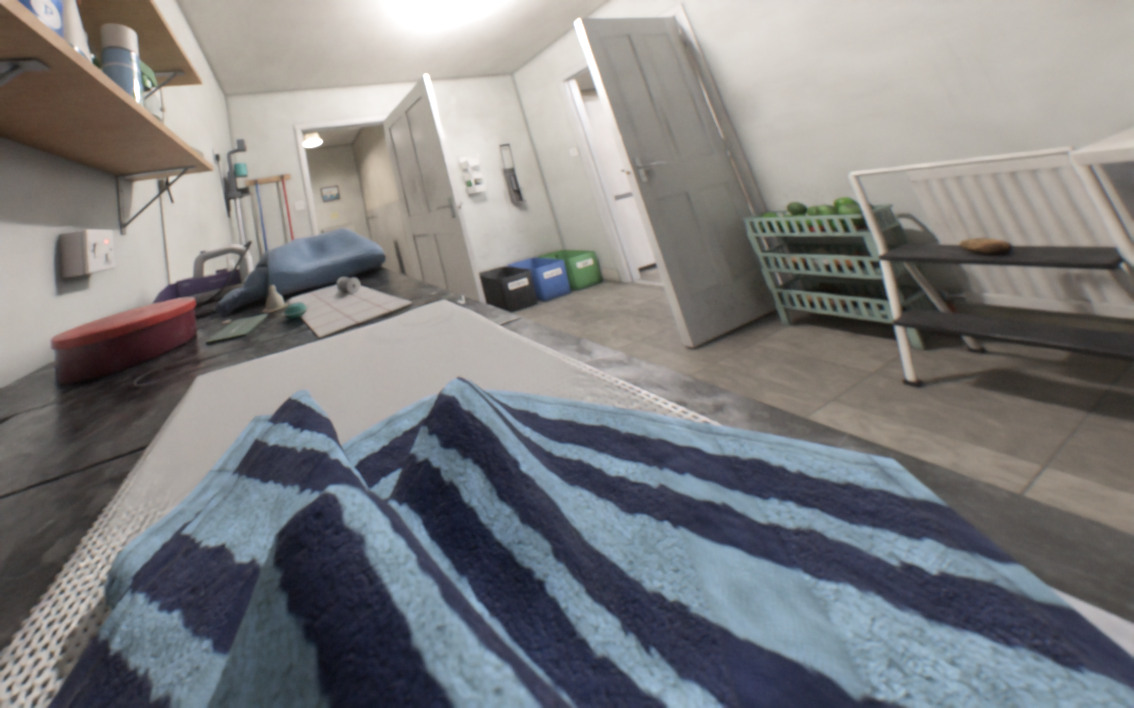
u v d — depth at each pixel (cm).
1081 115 106.5
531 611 7.5
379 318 37.5
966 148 125.3
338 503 7.4
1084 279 107.0
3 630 11.1
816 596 7.6
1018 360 111.1
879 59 140.1
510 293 253.5
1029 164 112.1
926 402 102.5
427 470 10.4
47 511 16.6
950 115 127.3
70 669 9.5
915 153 135.6
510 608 7.6
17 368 43.9
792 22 161.4
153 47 75.1
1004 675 6.1
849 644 6.8
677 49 201.2
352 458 15.1
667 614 7.8
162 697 7.3
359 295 50.6
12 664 9.9
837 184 156.1
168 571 10.0
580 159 289.3
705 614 7.7
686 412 14.4
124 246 75.9
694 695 6.5
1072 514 8.5
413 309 38.2
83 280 59.9
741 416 13.6
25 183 50.3
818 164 160.7
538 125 329.8
